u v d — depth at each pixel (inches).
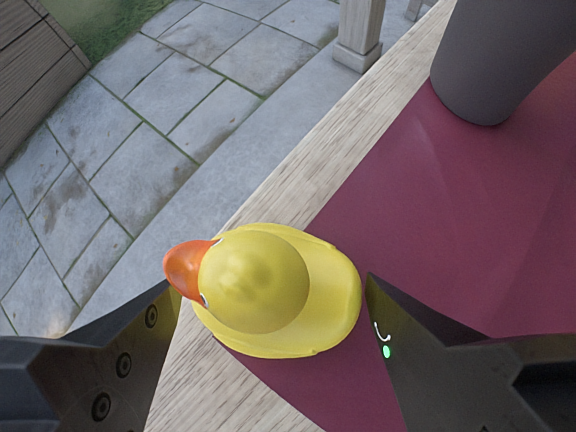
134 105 47.03
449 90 6.87
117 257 39.29
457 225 6.70
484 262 6.34
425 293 6.34
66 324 37.07
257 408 6.00
